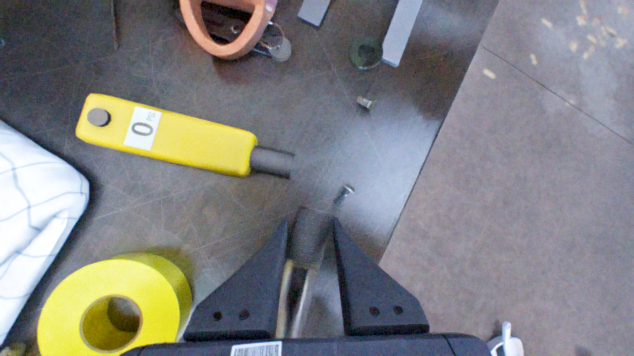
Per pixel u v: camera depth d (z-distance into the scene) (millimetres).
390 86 197
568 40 1331
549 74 1292
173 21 173
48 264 144
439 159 1151
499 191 1190
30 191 130
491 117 1215
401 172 192
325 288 176
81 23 164
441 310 1095
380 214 187
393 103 196
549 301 1188
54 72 159
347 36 194
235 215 170
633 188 1325
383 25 200
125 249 158
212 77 175
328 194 182
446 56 207
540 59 1290
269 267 122
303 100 184
